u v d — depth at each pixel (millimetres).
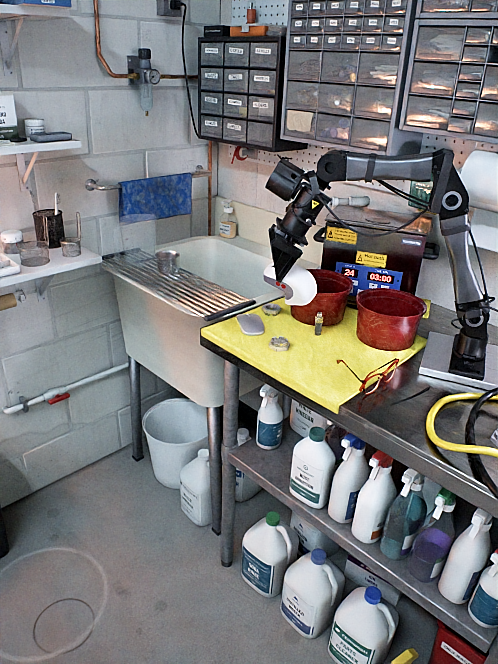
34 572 1642
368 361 1170
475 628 985
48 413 1871
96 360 1939
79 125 1559
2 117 1327
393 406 1020
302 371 1120
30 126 1392
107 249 1796
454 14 1059
